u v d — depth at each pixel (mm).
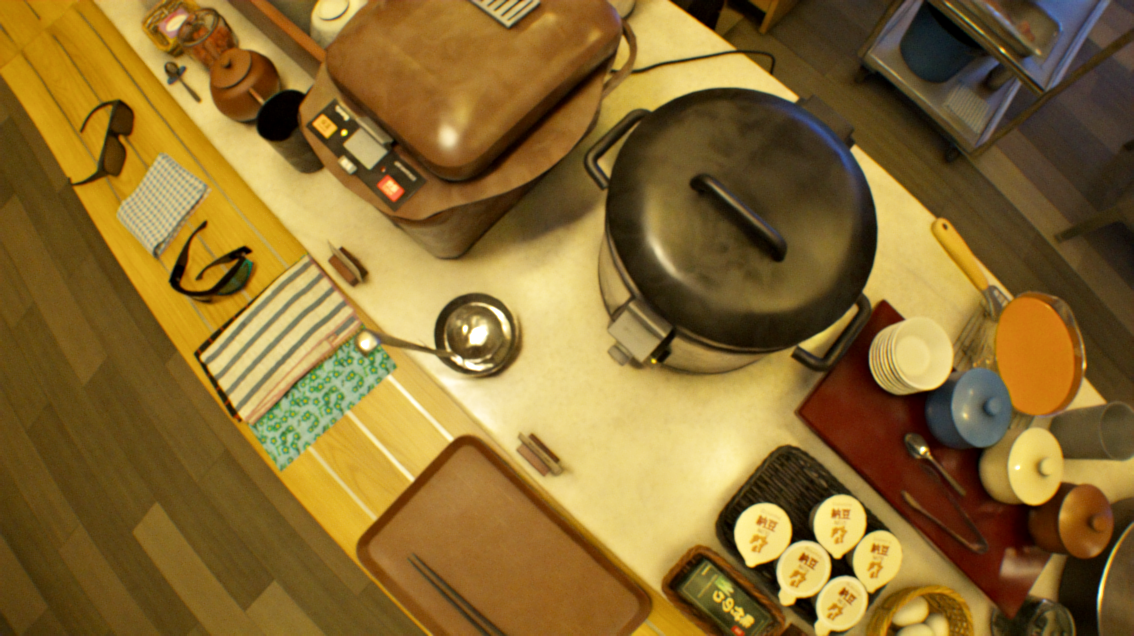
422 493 784
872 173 836
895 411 688
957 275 803
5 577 1431
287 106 778
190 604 1434
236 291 845
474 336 780
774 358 778
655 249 521
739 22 1817
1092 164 1726
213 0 921
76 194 1710
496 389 771
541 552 767
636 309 534
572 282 801
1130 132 1759
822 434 684
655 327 530
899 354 639
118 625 1410
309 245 814
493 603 752
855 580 664
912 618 655
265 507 1499
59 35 980
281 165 842
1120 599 591
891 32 1616
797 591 664
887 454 677
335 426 810
